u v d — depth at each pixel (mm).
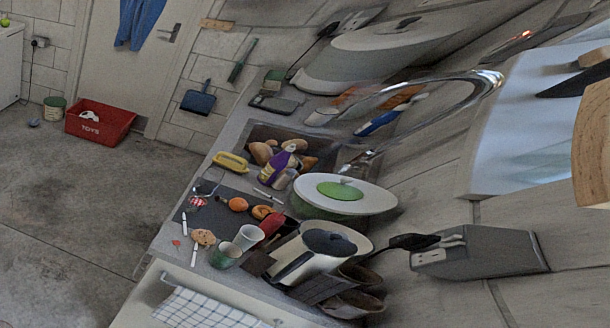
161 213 2667
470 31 2195
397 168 1569
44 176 2927
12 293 2164
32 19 3088
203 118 2950
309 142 1880
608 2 1778
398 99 1976
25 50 3350
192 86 2811
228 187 1549
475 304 979
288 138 1913
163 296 1468
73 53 3114
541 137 1349
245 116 1984
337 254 1031
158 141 3316
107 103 3348
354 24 2203
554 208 1069
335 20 2211
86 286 2212
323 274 1043
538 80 1571
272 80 2207
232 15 2383
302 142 1816
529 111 1449
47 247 2415
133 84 3087
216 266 1231
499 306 959
